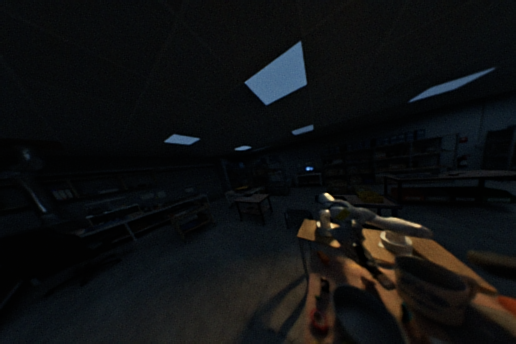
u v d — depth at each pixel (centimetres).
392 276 54.0
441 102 261.9
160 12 56.7
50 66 72.5
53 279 175.6
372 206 132.4
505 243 123.8
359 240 47.7
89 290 145.6
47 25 55.3
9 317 126.5
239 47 78.5
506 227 143.7
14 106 97.5
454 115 301.1
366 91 162.7
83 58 71.0
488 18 85.0
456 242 133.8
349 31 79.0
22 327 114.2
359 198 157.0
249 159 695.1
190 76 95.0
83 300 133.2
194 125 186.1
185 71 89.9
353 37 83.6
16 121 115.8
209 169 536.8
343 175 472.5
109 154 268.9
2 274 177.1
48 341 99.7
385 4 67.2
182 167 431.4
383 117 313.8
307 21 69.6
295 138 414.5
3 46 60.2
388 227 53.1
